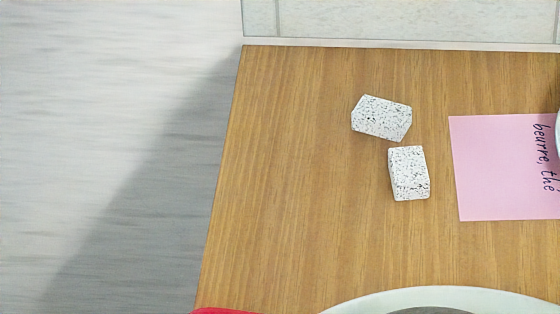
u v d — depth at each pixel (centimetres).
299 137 75.4
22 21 83.0
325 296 67.3
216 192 72.7
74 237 94.5
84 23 82.7
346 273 68.3
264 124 76.3
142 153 89.0
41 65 85.1
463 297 62.0
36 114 87.7
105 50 83.9
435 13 79.2
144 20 82.1
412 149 72.6
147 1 81.2
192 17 81.7
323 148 74.7
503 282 67.5
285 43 82.3
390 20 79.8
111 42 83.4
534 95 77.1
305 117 76.6
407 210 71.2
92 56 84.2
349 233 70.2
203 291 67.9
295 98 77.7
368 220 70.8
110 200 91.9
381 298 61.8
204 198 91.0
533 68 78.7
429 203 71.5
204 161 88.9
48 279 97.5
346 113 76.7
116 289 97.5
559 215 70.4
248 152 74.8
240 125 76.3
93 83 85.6
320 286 67.8
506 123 75.4
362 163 73.8
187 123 87.0
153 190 91.0
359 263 68.7
